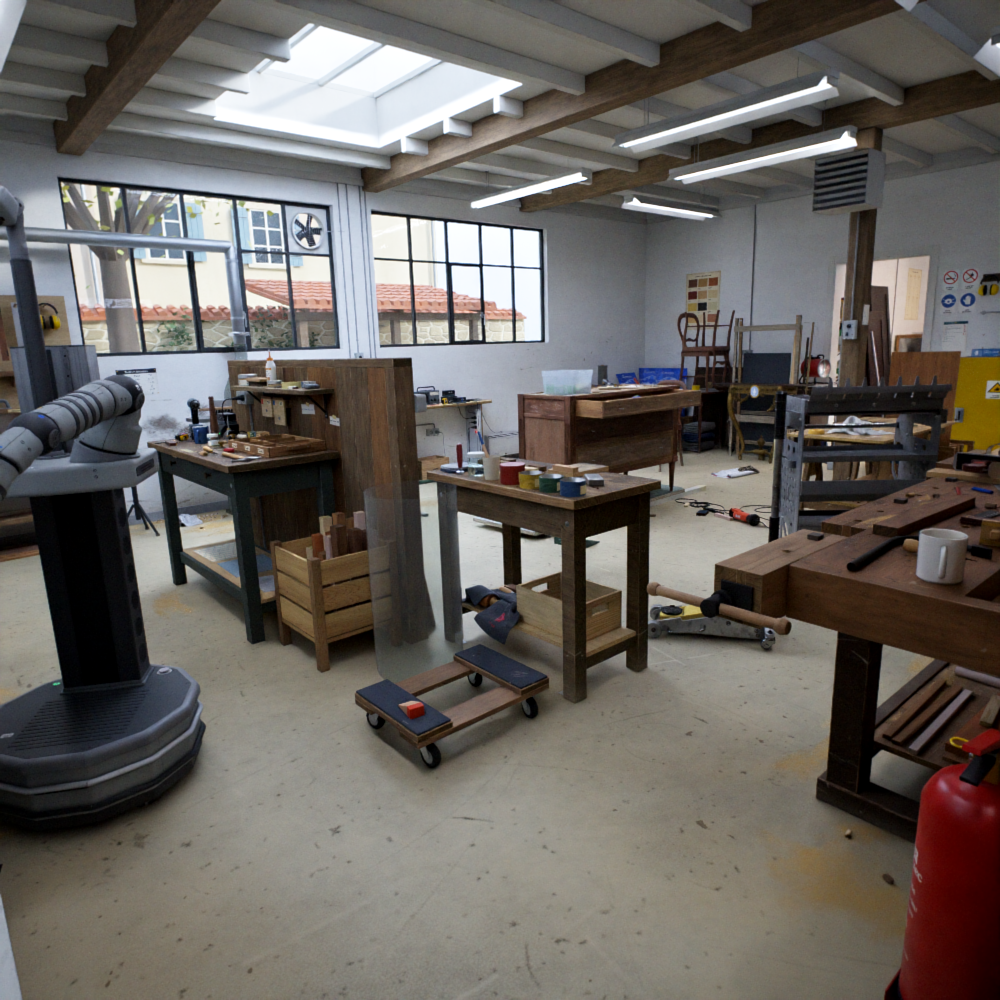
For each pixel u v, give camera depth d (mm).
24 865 1893
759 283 8234
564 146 5944
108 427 1963
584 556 2569
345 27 3442
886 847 1859
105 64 3757
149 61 3520
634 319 9409
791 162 6838
